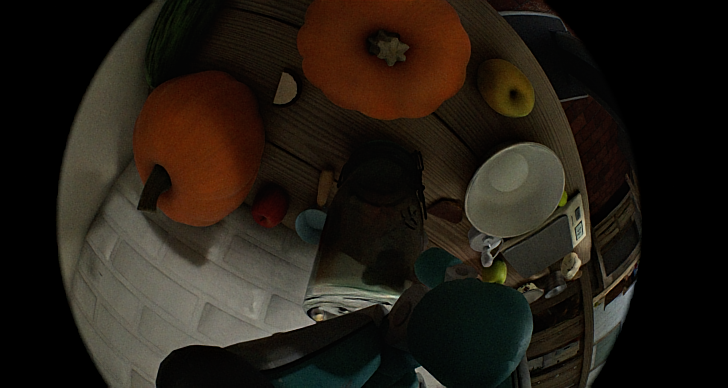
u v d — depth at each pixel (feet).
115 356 0.391
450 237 1.342
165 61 0.442
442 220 1.244
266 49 0.662
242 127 0.704
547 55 1.257
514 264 1.284
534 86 0.517
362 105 0.537
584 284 1.151
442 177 1.023
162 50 0.373
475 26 0.438
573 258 1.076
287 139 1.020
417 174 0.804
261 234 1.460
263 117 0.935
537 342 1.504
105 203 0.742
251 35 0.601
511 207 0.954
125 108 0.613
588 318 0.882
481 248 1.218
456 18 0.308
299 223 1.306
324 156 1.067
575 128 2.358
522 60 0.457
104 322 0.451
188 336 0.868
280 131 0.989
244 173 0.761
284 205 1.242
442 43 0.350
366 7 0.316
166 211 0.766
